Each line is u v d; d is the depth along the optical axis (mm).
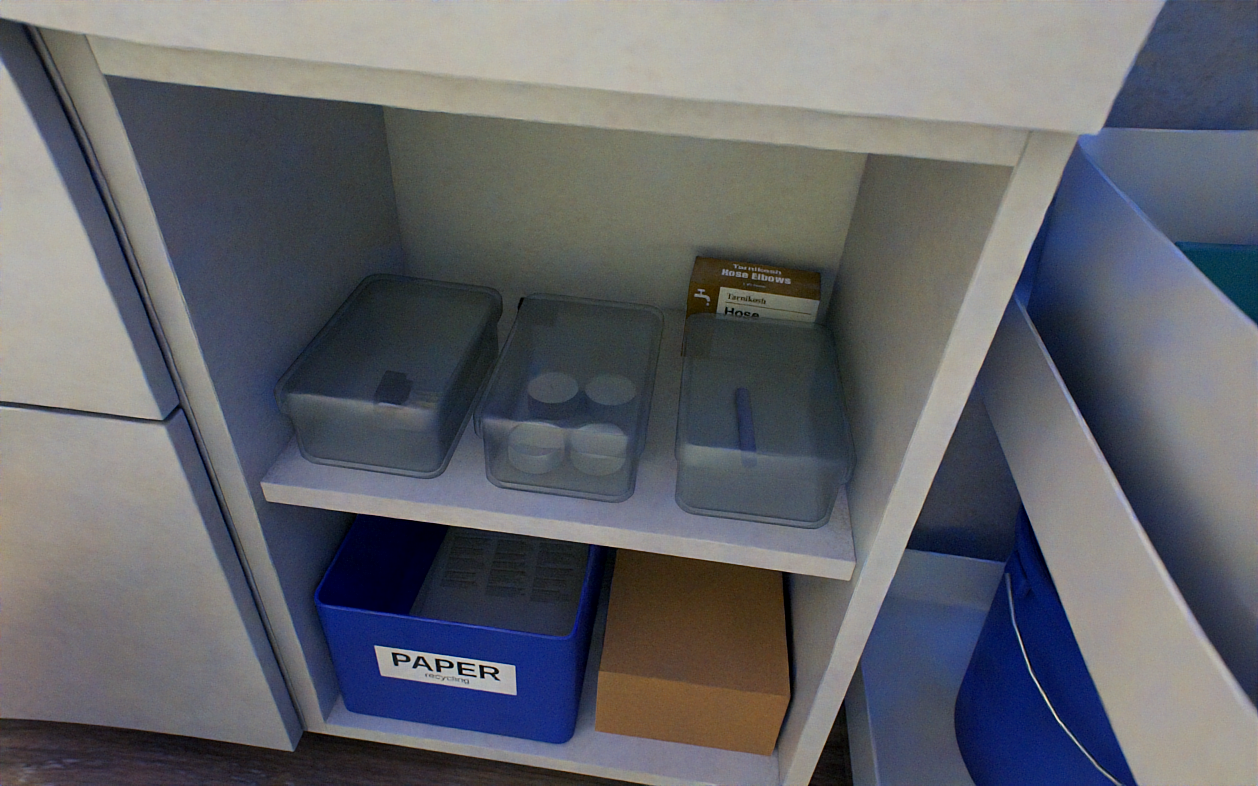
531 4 282
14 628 594
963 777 689
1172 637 293
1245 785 261
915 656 782
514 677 604
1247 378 303
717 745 663
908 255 451
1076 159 455
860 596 480
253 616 566
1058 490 386
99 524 505
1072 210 457
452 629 577
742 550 487
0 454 475
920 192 443
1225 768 268
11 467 481
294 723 657
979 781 673
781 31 276
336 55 302
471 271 710
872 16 270
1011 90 278
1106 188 417
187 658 593
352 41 298
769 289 597
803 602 633
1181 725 286
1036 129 285
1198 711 279
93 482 480
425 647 596
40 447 467
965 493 814
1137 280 382
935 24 269
